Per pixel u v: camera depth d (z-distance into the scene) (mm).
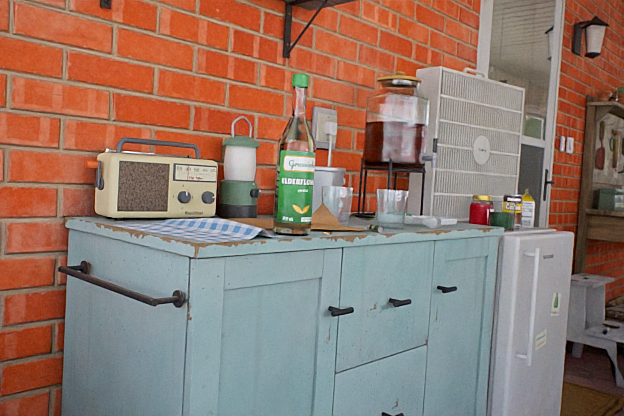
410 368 1344
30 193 1123
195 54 1383
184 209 1224
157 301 852
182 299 874
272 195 1600
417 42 2079
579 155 3428
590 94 3489
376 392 1249
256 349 987
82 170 1196
